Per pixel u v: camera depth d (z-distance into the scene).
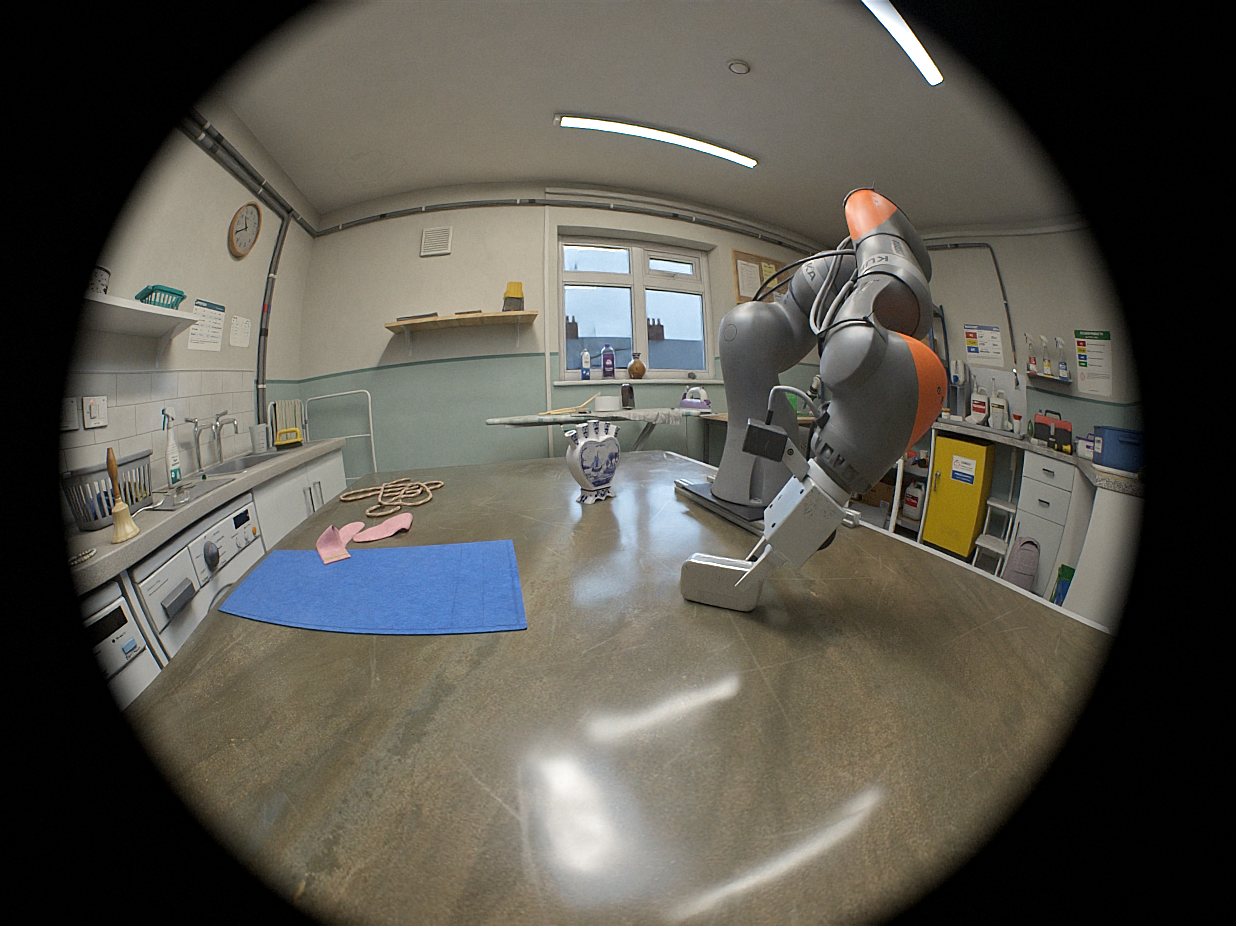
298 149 0.687
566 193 2.037
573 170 1.876
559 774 0.215
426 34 0.334
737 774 0.197
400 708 0.265
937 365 0.270
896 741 0.157
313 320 1.740
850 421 0.331
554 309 2.196
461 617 0.444
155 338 0.301
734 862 0.101
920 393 0.273
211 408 0.818
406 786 0.168
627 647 0.393
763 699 0.282
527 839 0.141
